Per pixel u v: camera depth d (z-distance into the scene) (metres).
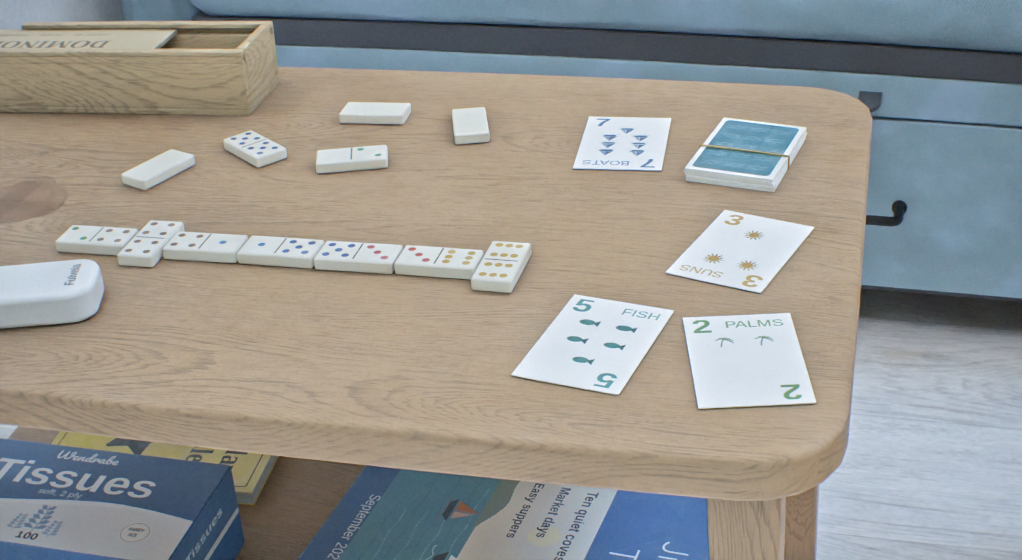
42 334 0.831
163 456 1.185
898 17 1.402
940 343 1.579
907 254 1.525
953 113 1.443
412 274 0.870
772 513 0.742
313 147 1.044
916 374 1.528
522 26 1.525
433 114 1.085
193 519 1.014
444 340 0.805
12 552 1.003
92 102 1.122
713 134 1.007
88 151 1.061
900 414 1.467
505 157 1.012
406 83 1.143
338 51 1.588
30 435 1.241
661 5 1.460
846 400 0.736
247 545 1.100
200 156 1.041
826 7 1.416
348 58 1.588
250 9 1.583
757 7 1.435
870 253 1.536
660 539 1.069
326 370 0.784
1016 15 1.370
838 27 1.424
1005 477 1.366
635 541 1.068
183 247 0.900
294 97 1.130
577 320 0.814
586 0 1.478
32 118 1.126
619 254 0.882
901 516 1.325
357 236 0.919
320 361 0.792
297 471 1.180
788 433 0.713
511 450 0.721
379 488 1.139
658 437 0.716
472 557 1.062
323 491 1.156
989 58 1.407
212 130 1.082
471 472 0.733
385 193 0.971
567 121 1.062
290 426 0.746
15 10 1.609
